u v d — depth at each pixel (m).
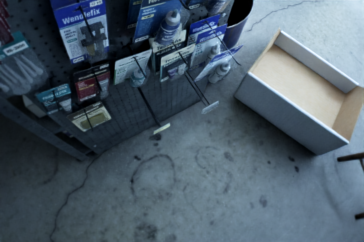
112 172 1.168
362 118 1.590
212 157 1.305
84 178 1.122
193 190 1.200
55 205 1.025
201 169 1.262
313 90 1.628
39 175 1.076
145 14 0.487
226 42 1.179
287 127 1.385
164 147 1.285
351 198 1.300
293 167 1.349
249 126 1.431
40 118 0.786
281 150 1.390
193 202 1.170
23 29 0.412
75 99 0.696
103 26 0.451
